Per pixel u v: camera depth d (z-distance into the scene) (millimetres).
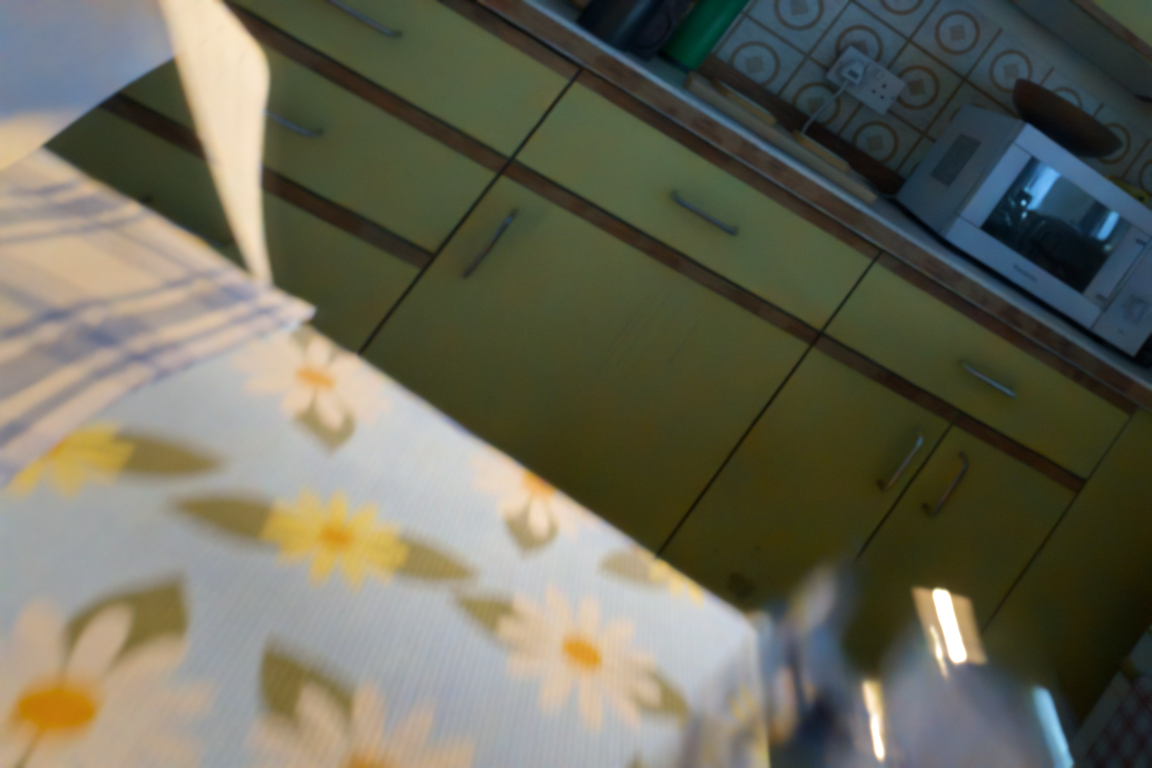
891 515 1434
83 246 180
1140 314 1691
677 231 1288
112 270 179
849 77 1862
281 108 1131
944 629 51
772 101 1860
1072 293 1672
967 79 1993
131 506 134
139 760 104
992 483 1480
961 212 1593
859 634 1442
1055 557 1531
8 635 108
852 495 1411
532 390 1256
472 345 1227
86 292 167
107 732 105
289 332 200
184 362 168
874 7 1915
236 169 142
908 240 1365
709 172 1291
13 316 152
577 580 181
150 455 145
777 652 62
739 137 1275
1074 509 1530
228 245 1114
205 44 164
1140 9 1747
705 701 76
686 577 1350
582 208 1246
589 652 164
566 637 164
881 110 1914
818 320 1363
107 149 1084
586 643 166
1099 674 1584
